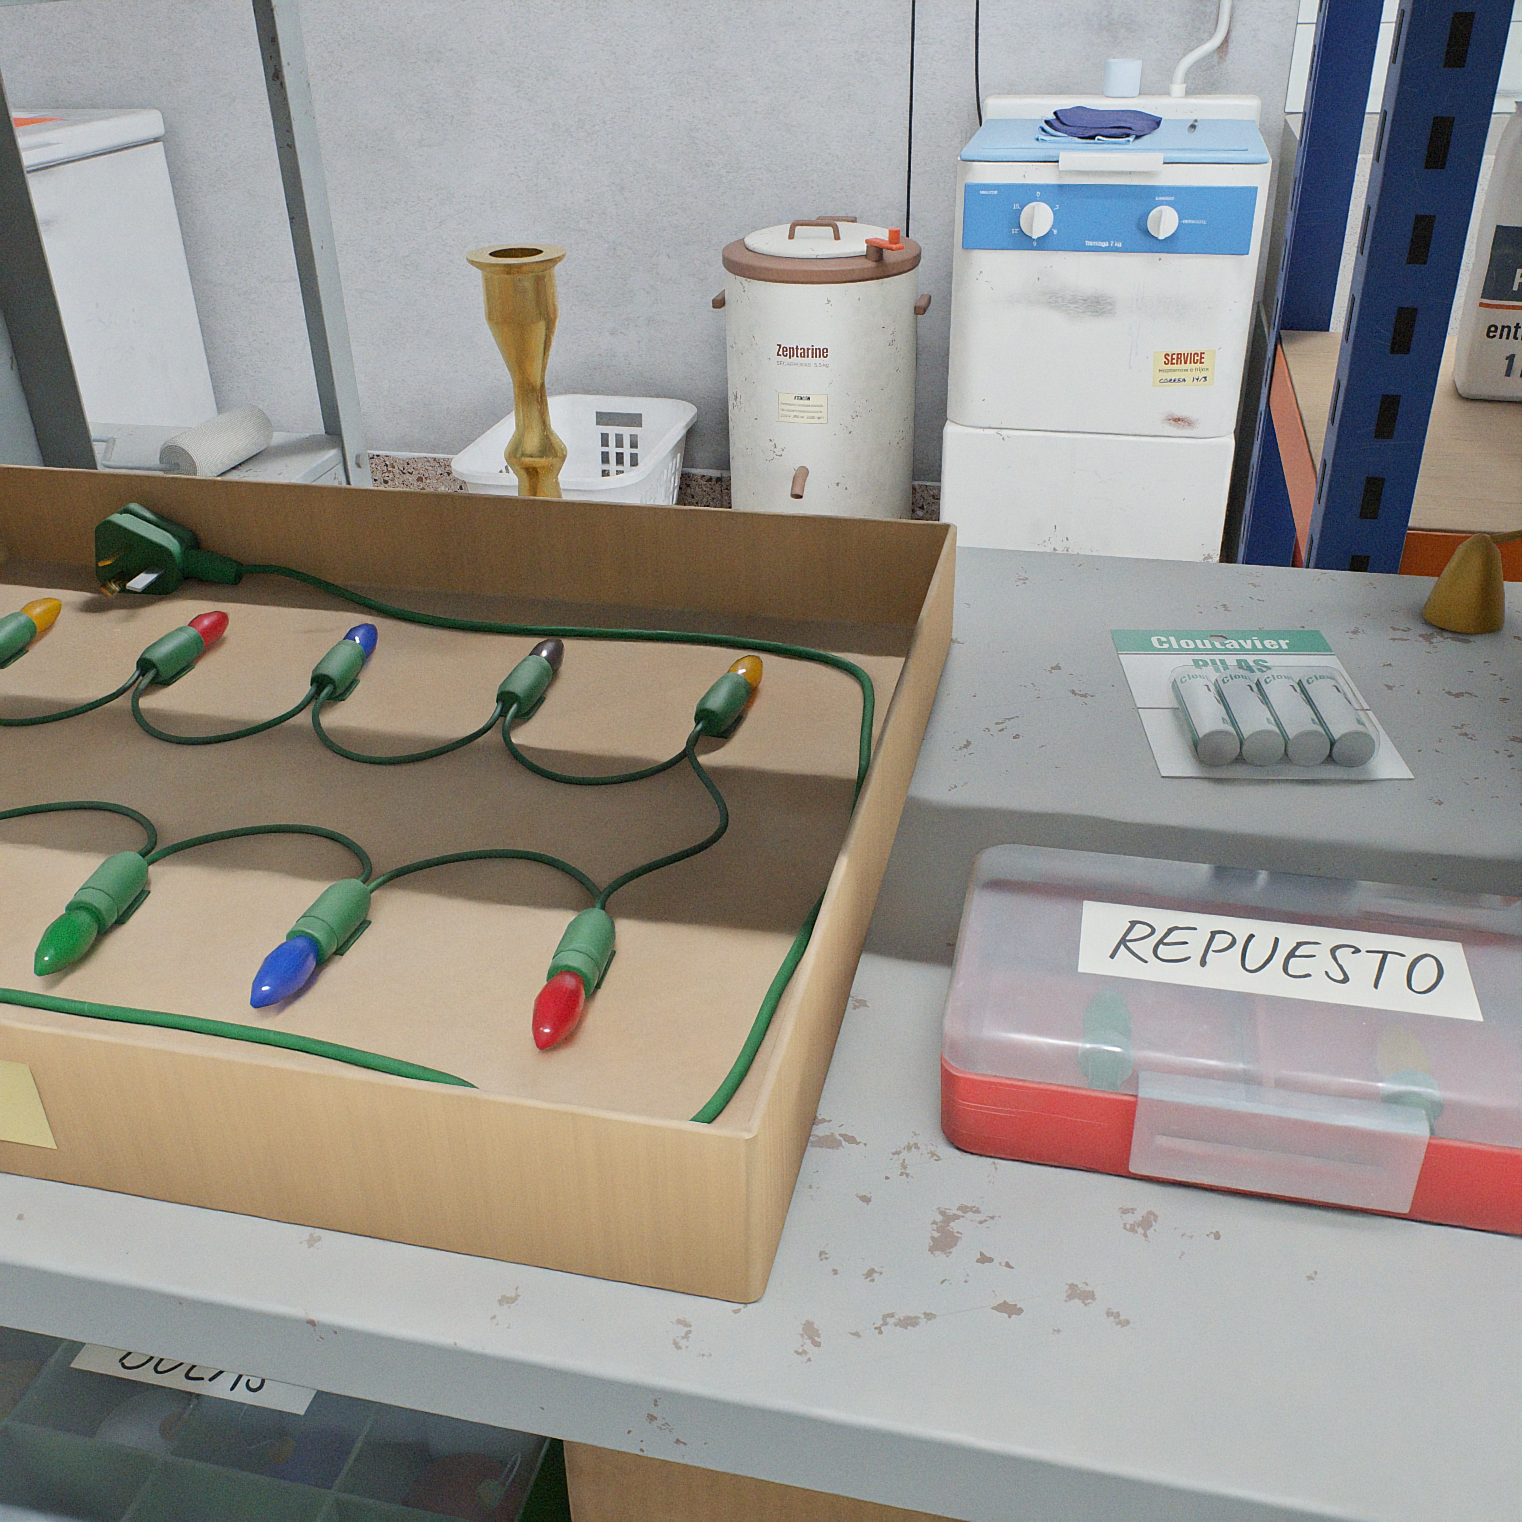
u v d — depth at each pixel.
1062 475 2.638
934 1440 0.295
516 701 0.546
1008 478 2.663
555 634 0.615
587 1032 0.397
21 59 3.321
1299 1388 0.302
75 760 0.534
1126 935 0.368
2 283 0.757
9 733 0.553
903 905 0.451
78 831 0.492
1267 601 0.640
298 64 1.067
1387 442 0.671
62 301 3.009
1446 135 0.607
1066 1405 0.300
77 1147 0.350
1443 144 0.609
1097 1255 0.333
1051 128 2.471
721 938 0.432
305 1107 0.324
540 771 0.514
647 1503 0.478
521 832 0.485
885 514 3.014
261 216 3.370
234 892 0.459
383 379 3.496
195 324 3.448
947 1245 0.336
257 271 3.437
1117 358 2.519
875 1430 0.298
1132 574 0.669
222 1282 0.332
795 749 0.529
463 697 0.570
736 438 3.006
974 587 0.661
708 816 0.491
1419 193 0.620
